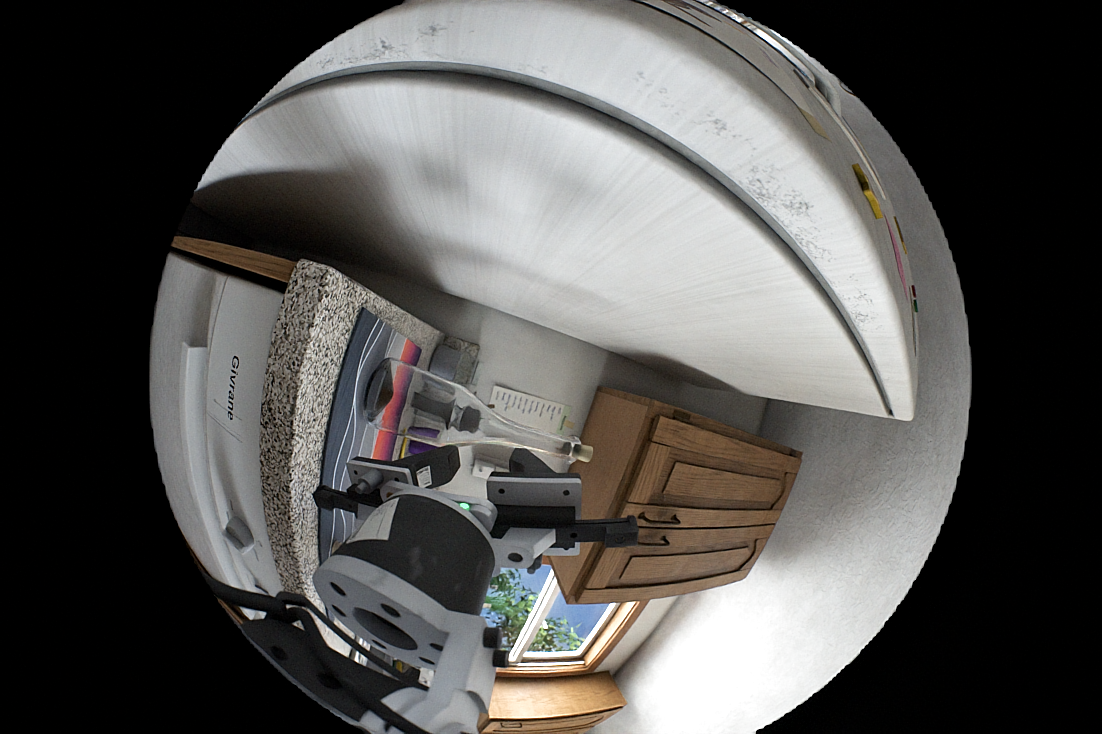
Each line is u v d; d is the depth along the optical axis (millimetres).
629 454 588
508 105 96
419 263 458
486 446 793
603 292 355
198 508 82
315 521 170
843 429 682
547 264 319
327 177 172
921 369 368
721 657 645
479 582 78
